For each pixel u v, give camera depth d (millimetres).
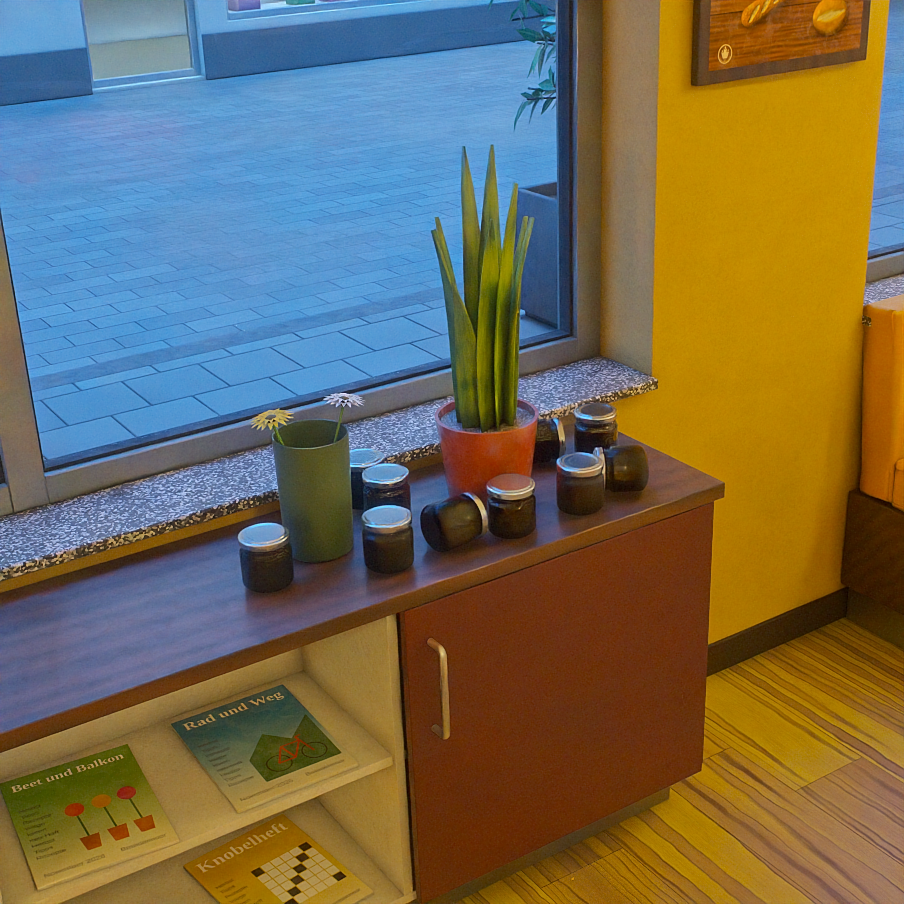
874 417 3090
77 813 2132
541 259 5326
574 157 2687
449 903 2496
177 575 2164
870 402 3090
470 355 2253
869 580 3226
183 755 2269
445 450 2314
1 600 2111
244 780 2192
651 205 2622
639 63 2551
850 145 2851
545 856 2600
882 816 2679
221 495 2310
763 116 2691
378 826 2374
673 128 2577
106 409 4806
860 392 3127
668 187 2617
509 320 2255
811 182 2823
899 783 2769
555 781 2414
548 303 5360
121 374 5126
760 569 3135
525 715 2319
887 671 3138
